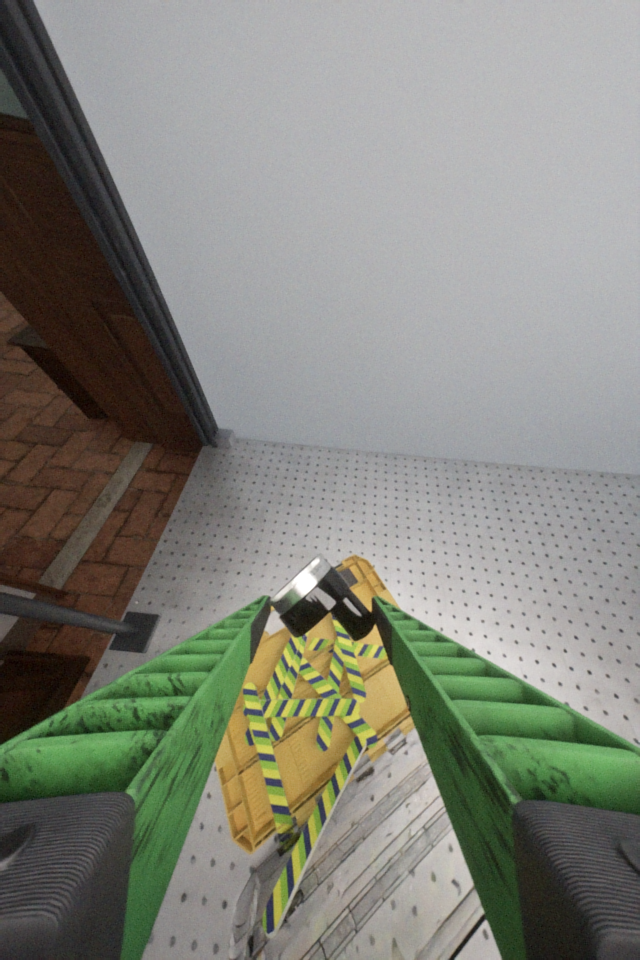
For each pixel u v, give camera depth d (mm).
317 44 311
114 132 374
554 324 472
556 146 341
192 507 671
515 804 50
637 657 525
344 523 651
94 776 62
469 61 309
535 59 307
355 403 637
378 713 471
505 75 313
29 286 1103
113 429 1827
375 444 737
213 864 403
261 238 424
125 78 344
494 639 531
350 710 441
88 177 377
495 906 57
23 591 1154
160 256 462
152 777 55
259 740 431
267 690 462
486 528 647
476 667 93
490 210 379
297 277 456
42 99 340
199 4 307
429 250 413
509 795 51
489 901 59
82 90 357
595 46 303
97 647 1195
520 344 500
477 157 349
